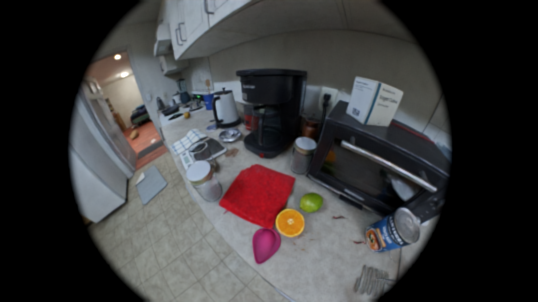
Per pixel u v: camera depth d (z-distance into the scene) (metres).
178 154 0.498
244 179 0.363
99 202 0.608
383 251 0.131
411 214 0.117
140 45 0.803
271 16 0.240
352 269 0.138
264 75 0.275
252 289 0.526
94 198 0.551
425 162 0.094
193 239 0.835
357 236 0.197
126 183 1.266
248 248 0.213
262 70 0.263
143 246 0.643
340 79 0.375
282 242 0.221
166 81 1.400
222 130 0.669
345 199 0.254
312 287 0.130
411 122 0.232
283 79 0.289
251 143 0.481
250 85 0.304
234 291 0.505
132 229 0.743
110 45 0.470
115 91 2.623
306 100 0.539
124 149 1.438
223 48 0.647
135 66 0.905
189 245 0.780
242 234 0.240
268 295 0.484
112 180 0.868
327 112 0.466
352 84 0.351
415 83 0.167
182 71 1.458
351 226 0.223
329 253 0.183
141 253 0.578
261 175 0.375
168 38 0.515
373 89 0.151
